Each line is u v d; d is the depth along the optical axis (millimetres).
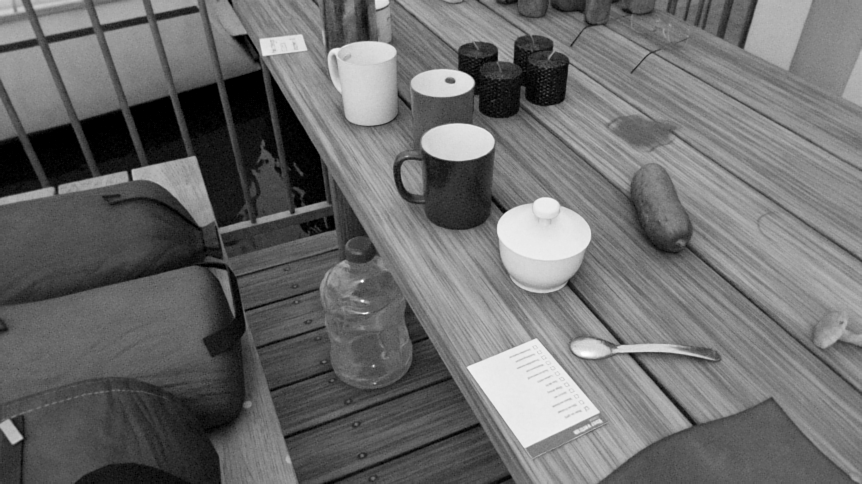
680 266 689
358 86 890
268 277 1817
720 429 531
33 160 1481
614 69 1068
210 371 806
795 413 545
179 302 831
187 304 830
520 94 1003
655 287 665
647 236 729
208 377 805
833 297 651
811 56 1216
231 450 870
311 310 1716
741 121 929
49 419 585
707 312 637
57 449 561
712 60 1092
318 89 1024
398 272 706
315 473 1347
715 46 1137
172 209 1034
